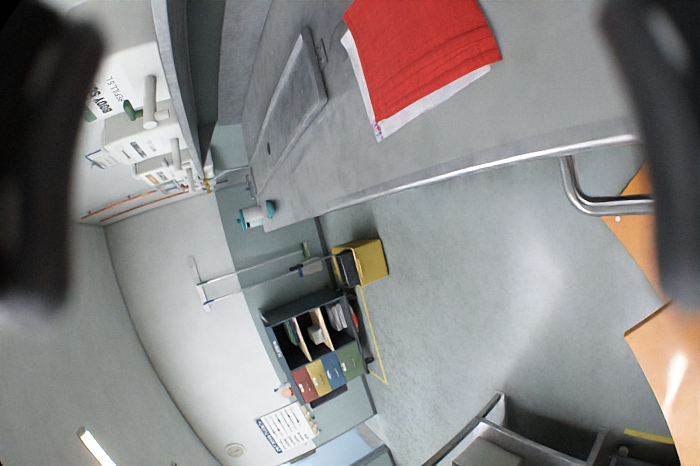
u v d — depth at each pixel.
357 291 2.563
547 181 0.785
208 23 0.395
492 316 1.202
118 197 1.214
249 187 2.126
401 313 1.969
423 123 0.204
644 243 0.488
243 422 2.337
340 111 0.309
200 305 2.188
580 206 0.150
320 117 0.360
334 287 2.995
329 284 2.967
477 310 1.285
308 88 0.358
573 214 0.727
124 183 1.076
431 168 0.215
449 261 1.379
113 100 0.247
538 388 0.997
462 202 1.186
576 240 0.739
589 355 0.737
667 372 0.117
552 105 0.109
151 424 1.270
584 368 0.759
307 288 2.822
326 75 0.309
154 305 1.915
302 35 0.300
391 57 0.192
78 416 0.528
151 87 0.261
